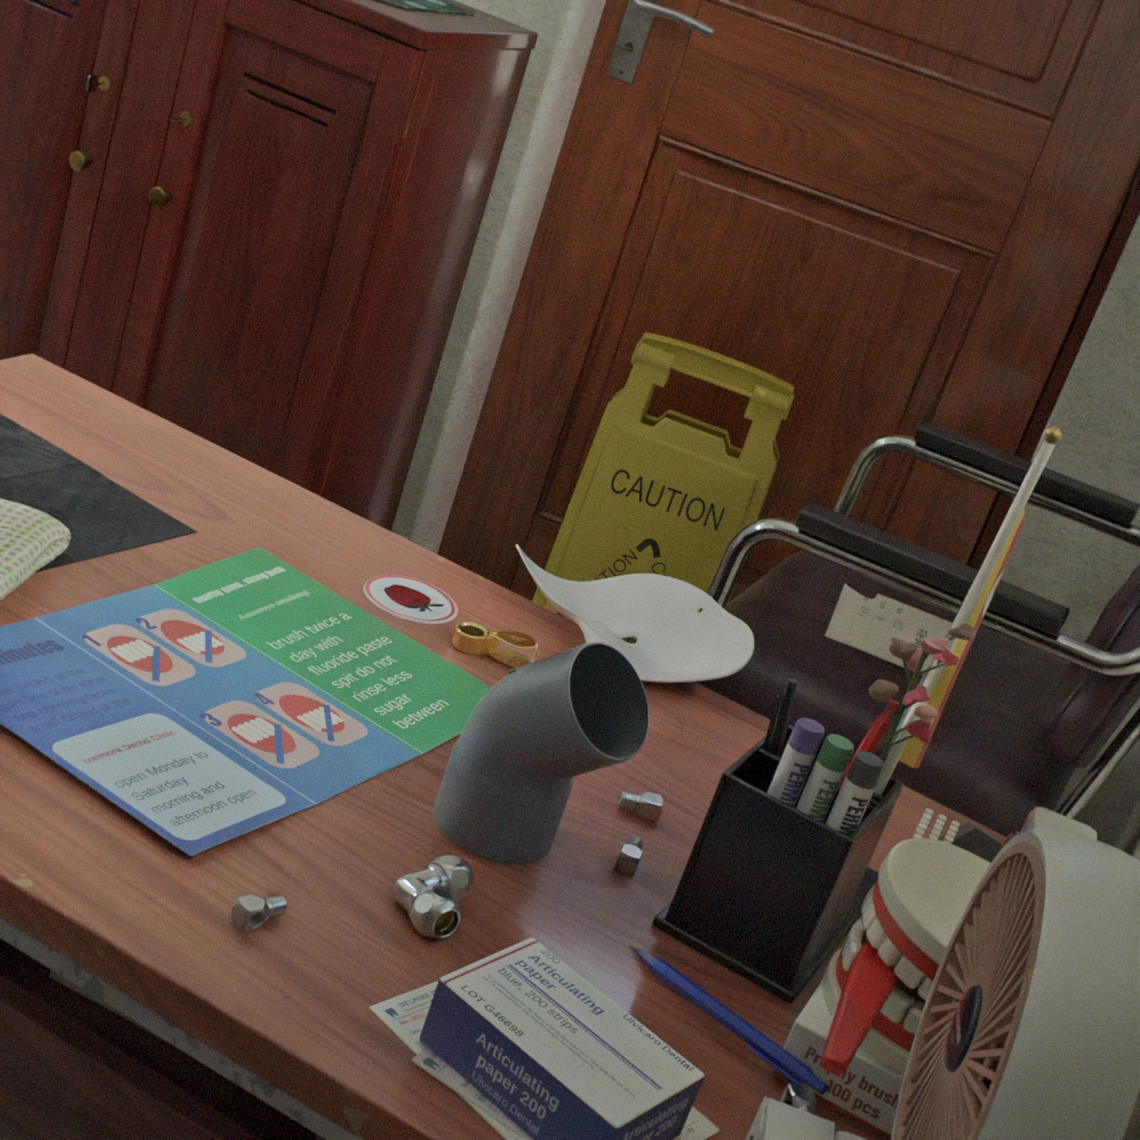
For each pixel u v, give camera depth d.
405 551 1.397
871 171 2.691
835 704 2.073
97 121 2.683
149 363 2.765
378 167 2.508
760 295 2.793
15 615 1.135
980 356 2.748
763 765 1.040
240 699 1.124
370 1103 0.841
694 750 1.248
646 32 2.687
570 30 2.755
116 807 0.985
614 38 2.706
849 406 2.822
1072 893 0.719
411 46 2.452
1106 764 1.972
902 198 2.695
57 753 1.004
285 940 0.927
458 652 1.272
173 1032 0.885
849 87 2.658
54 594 1.173
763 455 2.592
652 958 0.998
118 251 2.727
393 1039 0.883
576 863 1.074
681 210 2.775
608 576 2.653
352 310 2.595
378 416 2.818
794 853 0.992
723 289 2.802
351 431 2.757
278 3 2.510
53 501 1.289
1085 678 1.926
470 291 2.900
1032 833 0.780
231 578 1.258
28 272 2.811
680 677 1.319
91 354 2.796
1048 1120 0.683
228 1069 0.876
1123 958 0.702
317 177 2.557
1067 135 2.616
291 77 2.535
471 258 2.885
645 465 2.615
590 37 2.830
